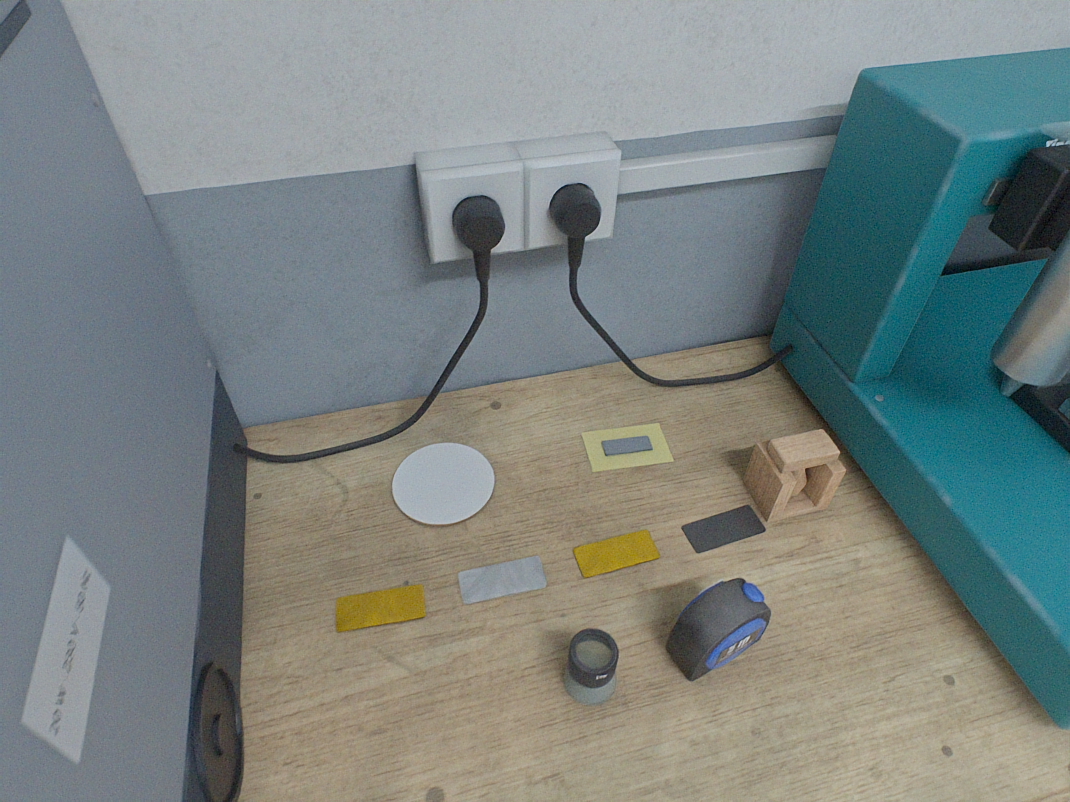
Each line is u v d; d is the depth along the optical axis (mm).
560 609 561
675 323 767
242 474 632
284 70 491
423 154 553
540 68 536
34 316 308
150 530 395
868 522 622
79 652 293
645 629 549
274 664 527
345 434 690
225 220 555
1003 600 511
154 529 401
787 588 576
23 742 246
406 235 606
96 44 452
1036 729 499
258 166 532
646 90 570
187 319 546
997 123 487
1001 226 515
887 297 573
